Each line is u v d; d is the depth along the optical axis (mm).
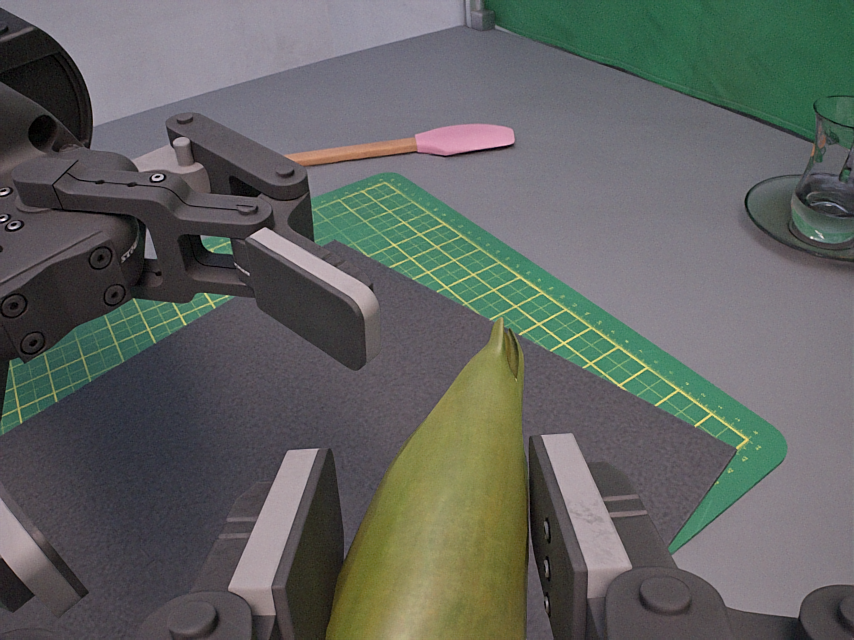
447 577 91
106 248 155
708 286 475
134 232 166
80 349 470
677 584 64
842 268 480
